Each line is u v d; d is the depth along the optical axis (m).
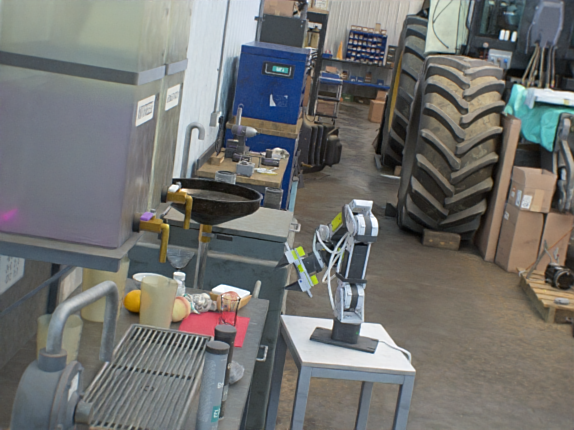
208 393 2.347
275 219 4.604
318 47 12.670
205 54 6.087
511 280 8.299
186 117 5.707
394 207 10.240
